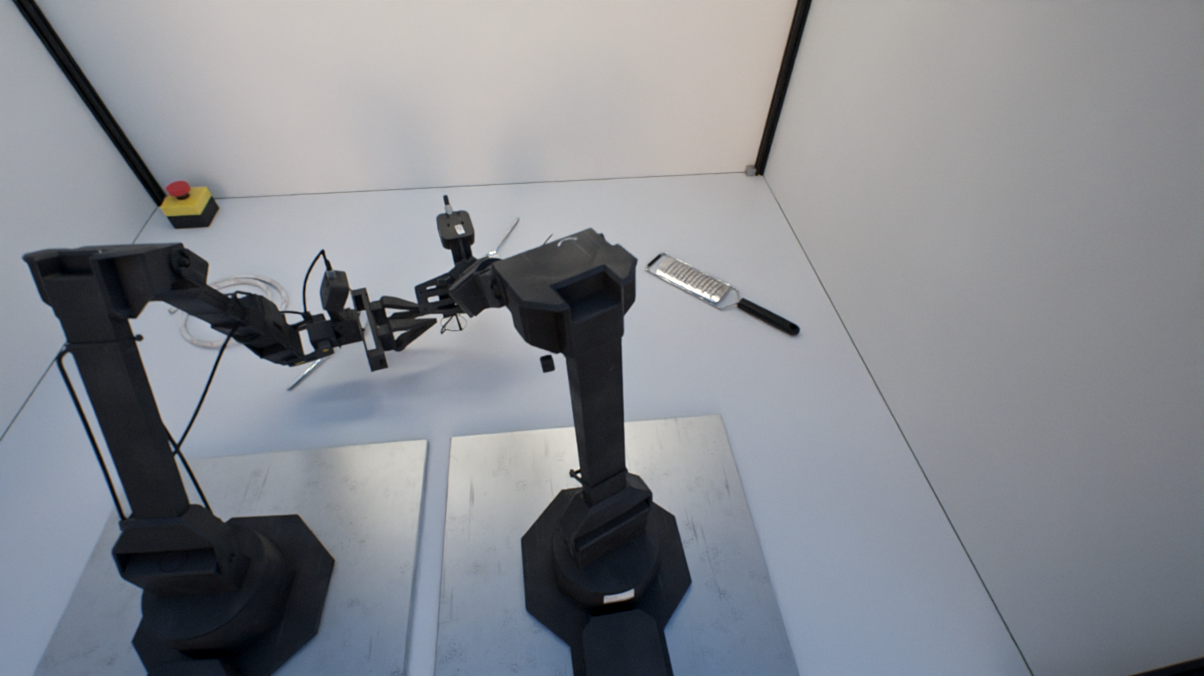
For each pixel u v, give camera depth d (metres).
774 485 0.783
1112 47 0.498
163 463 0.523
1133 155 0.487
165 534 0.538
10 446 0.810
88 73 0.996
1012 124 0.608
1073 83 0.536
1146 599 0.503
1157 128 0.466
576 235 0.441
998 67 0.620
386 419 0.847
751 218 1.185
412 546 0.710
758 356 0.936
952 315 0.719
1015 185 0.609
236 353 0.928
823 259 1.041
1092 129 0.521
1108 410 0.525
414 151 1.175
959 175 0.689
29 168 0.896
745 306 0.992
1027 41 0.582
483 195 1.228
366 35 0.997
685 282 1.038
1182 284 0.456
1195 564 0.462
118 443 0.508
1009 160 0.615
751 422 0.851
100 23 0.940
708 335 0.966
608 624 0.603
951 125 0.697
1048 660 0.612
